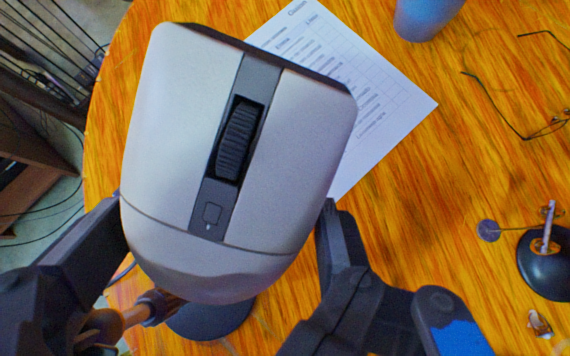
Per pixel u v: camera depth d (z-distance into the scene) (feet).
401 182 1.269
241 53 0.232
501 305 1.146
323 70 1.401
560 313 1.133
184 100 0.237
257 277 0.309
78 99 4.134
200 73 0.232
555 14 1.428
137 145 0.255
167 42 0.229
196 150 0.245
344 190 1.267
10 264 3.692
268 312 1.170
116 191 0.503
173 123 0.241
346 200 1.260
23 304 0.222
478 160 1.279
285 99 0.240
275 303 1.177
